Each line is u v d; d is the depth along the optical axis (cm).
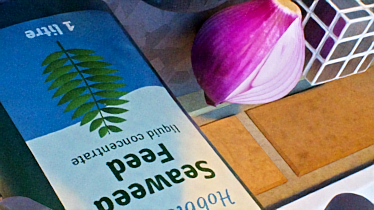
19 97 33.5
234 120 53.9
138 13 44.0
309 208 45.4
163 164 32.5
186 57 50.4
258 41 44.1
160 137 33.6
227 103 55.1
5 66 34.4
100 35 37.2
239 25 44.6
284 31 44.6
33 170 31.8
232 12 45.5
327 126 55.9
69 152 32.0
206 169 33.1
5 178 32.7
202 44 45.5
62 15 37.3
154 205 30.9
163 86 36.8
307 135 54.7
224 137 52.6
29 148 32.2
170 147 33.3
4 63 34.5
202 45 45.5
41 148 32.1
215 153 34.5
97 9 38.8
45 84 34.0
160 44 47.6
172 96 36.7
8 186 32.6
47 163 31.7
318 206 45.7
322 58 49.3
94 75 35.1
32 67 34.6
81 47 36.1
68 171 31.4
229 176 33.6
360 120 57.2
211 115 54.2
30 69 34.5
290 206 45.2
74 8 38.0
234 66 44.2
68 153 31.9
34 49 35.3
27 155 32.1
